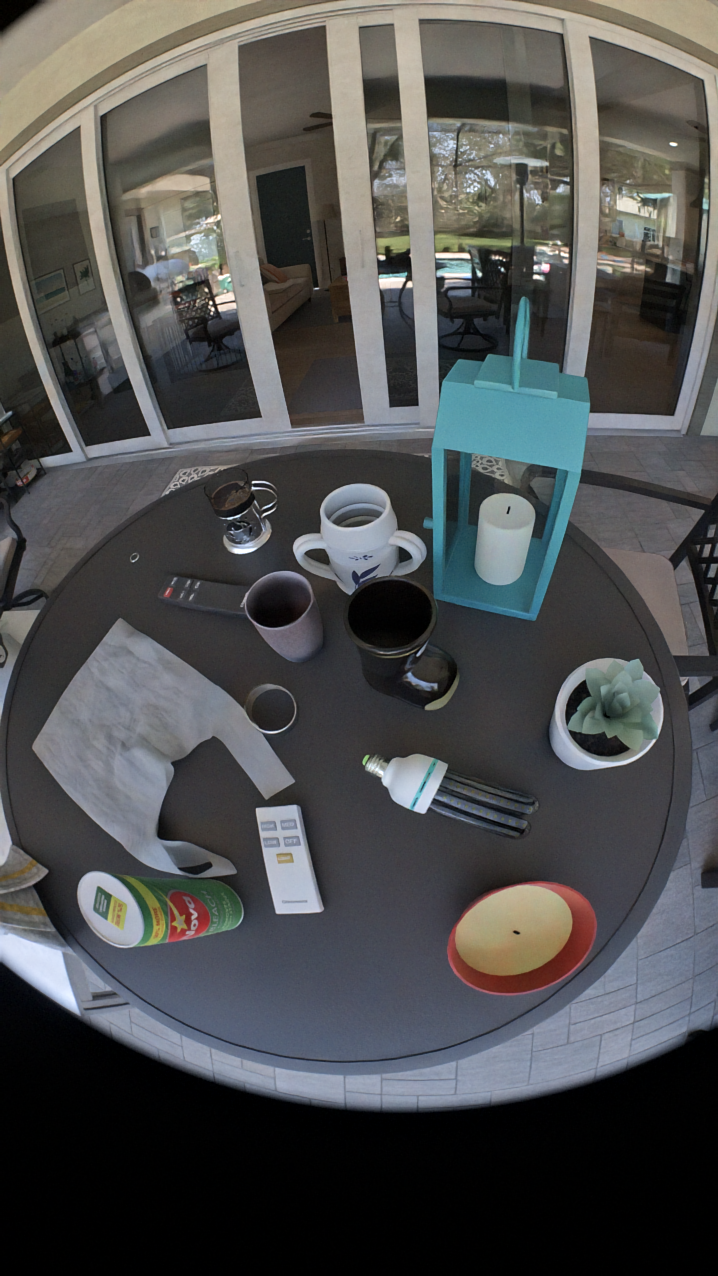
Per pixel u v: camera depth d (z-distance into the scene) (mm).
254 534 604
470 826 293
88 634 471
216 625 499
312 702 414
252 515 589
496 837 280
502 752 355
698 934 289
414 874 255
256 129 3612
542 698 399
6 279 2836
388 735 381
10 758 268
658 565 886
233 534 586
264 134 3957
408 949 184
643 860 220
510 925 172
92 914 82
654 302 4104
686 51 534
